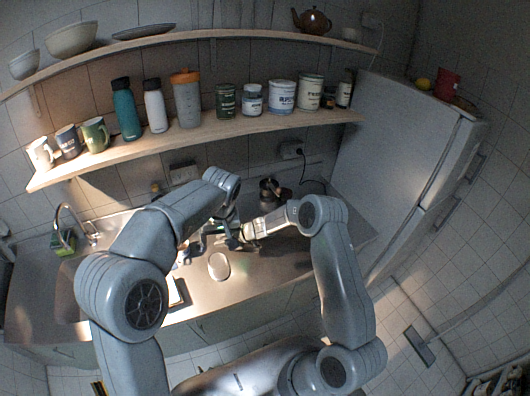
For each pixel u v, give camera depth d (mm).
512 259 643
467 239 964
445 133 587
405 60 1035
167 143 569
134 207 894
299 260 851
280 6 621
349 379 253
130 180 807
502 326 627
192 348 1051
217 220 463
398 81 756
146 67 580
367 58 928
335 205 436
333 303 347
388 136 842
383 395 900
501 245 725
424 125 662
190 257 828
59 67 289
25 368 452
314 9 552
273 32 486
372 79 819
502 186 701
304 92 762
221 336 1076
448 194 871
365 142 979
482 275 850
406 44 953
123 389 136
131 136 567
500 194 719
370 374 260
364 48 623
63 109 498
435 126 619
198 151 883
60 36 259
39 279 588
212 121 694
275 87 699
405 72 1102
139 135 590
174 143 573
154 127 598
